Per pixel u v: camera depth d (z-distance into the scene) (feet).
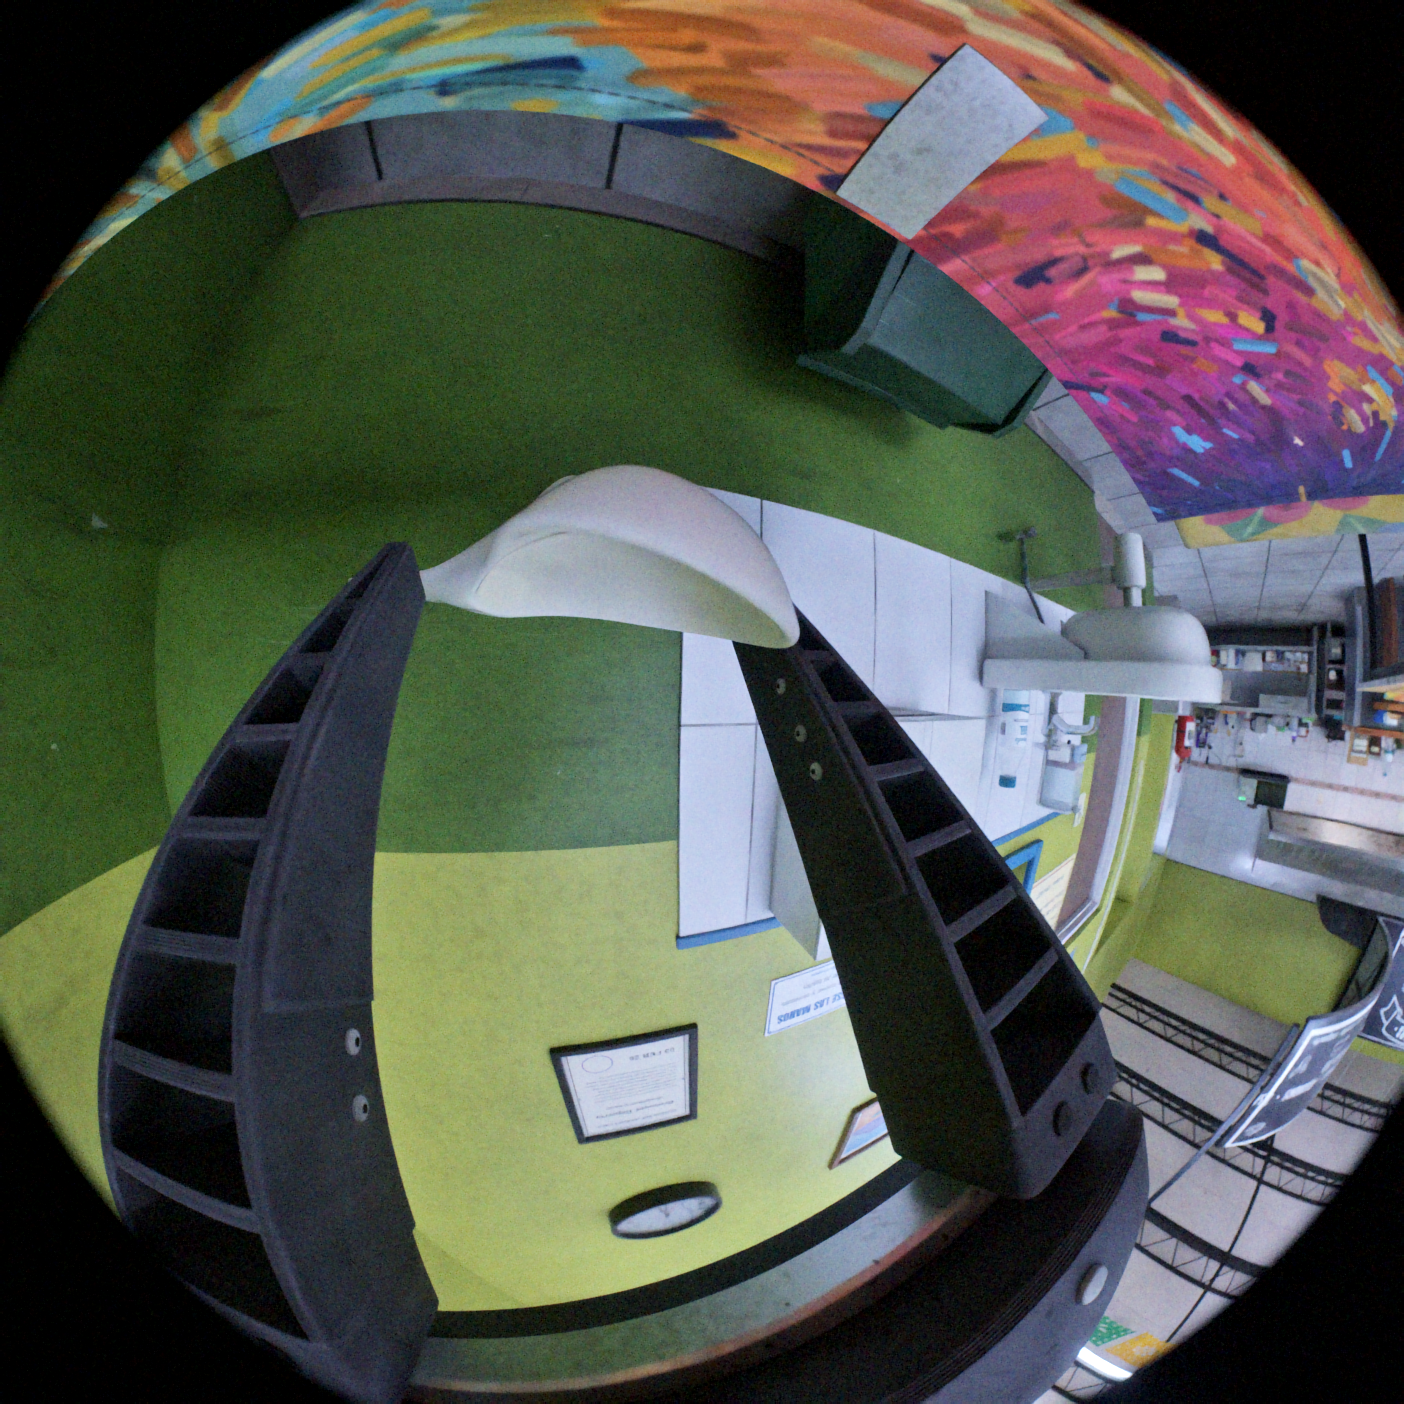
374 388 0.905
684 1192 1.682
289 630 0.910
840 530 1.659
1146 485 0.293
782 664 0.217
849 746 0.173
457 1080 1.199
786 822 1.571
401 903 1.125
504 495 1.165
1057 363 0.188
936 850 0.182
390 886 1.108
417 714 1.127
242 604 0.815
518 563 0.213
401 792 1.117
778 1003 1.812
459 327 0.982
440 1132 1.146
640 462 1.330
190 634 0.718
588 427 1.240
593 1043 1.438
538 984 1.342
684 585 0.229
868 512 1.743
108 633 0.410
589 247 1.095
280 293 0.587
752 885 1.644
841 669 0.216
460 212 0.825
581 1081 1.427
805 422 1.575
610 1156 1.531
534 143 0.680
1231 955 5.710
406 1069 1.103
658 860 1.500
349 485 0.938
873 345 1.022
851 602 1.708
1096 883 4.669
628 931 1.475
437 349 0.969
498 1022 1.279
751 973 1.731
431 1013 1.165
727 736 1.535
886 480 1.778
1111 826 4.579
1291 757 5.038
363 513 0.976
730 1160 1.904
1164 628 1.184
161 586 0.625
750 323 1.424
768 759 1.612
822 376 1.592
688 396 1.365
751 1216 2.186
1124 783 4.466
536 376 1.136
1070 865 3.341
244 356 0.604
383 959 1.091
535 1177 1.352
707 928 1.582
